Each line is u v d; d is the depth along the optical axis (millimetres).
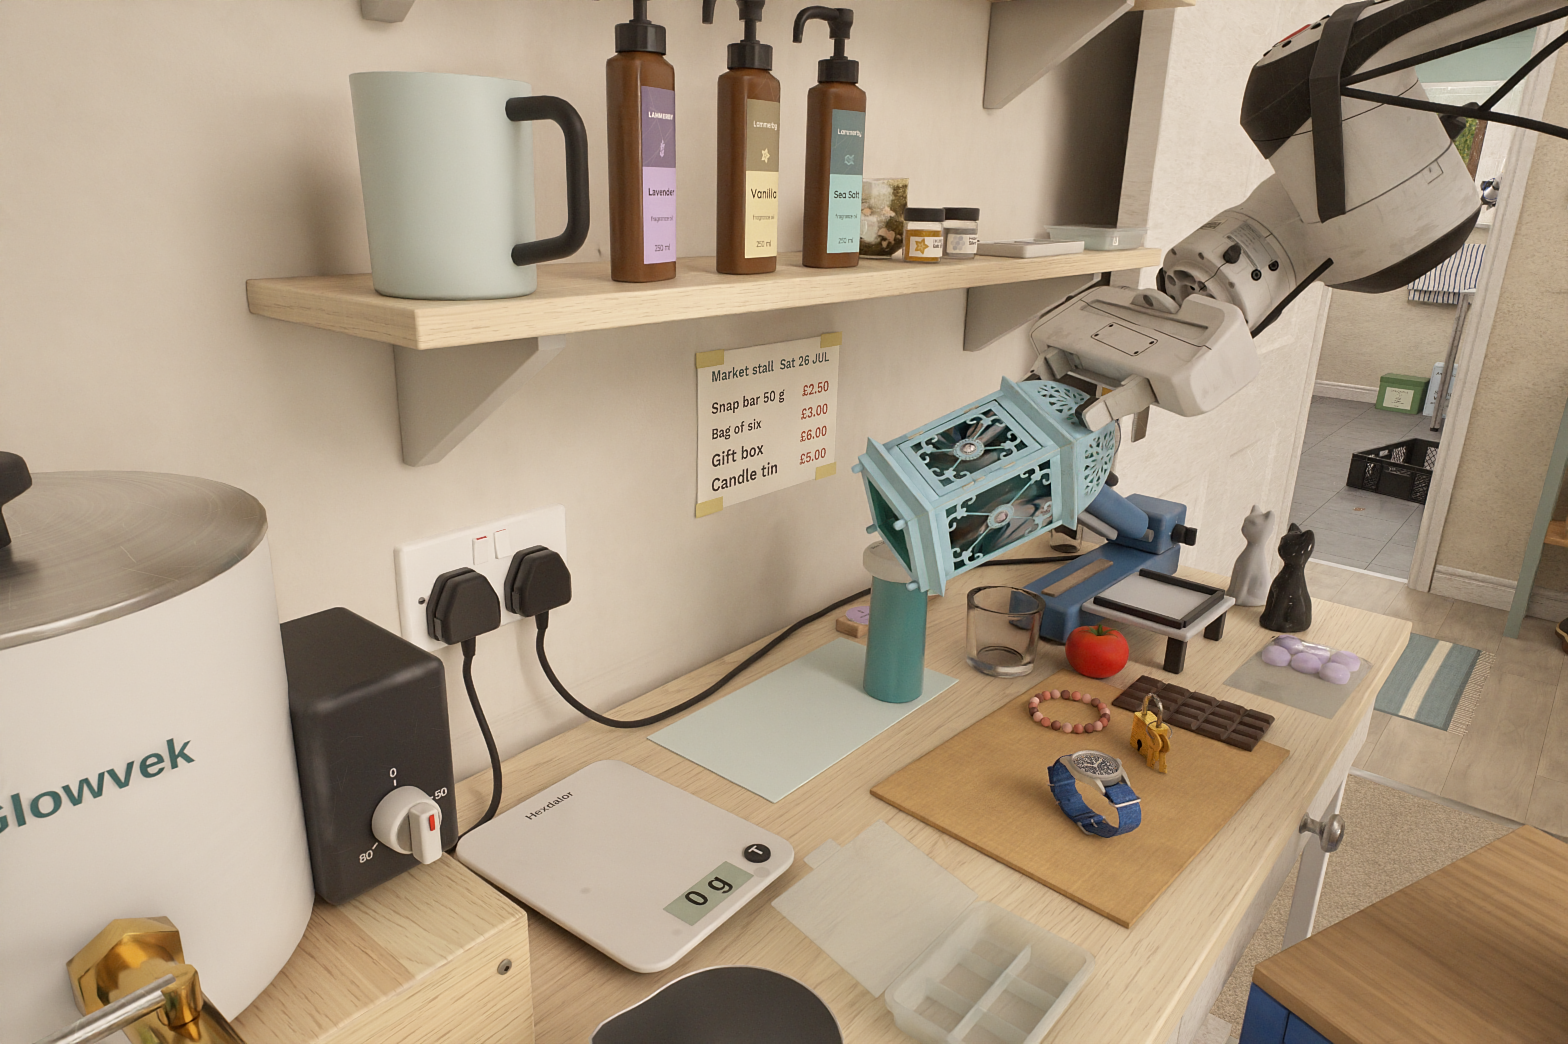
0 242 511
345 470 678
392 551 718
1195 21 1224
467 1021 437
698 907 628
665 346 878
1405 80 645
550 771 800
